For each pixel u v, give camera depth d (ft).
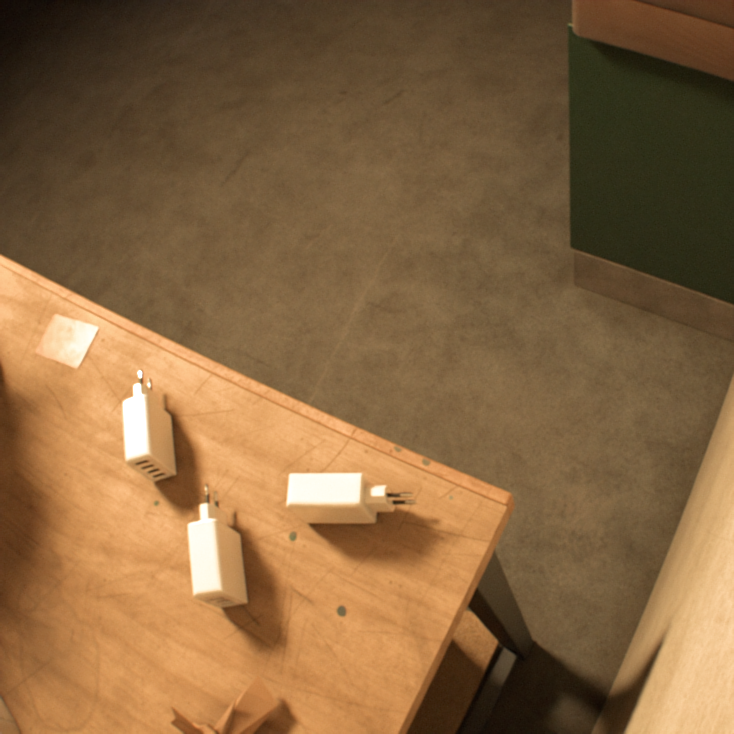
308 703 1.660
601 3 3.172
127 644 1.725
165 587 1.797
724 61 3.159
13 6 8.473
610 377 5.291
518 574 4.698
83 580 1.805
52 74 7.468
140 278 5.909
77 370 2.112
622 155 4.177
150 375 2.090
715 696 0.939
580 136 4.184
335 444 1.967
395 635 1.735
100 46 7.605
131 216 6.245
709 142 3.790
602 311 5.533
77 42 7.724
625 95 3.755
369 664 1.704
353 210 6.081
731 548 1.482
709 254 4.617
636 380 5.271
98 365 2.116
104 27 7.799
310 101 6.744
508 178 6.149
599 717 4.116
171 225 6.153
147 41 7.522
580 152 4.307
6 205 6.496
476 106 6.565
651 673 2.077
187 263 5.944
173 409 2.035
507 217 5.962
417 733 3.757
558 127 6.396
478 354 5.418
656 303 5.368
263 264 5.885
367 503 1.768
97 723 1.624
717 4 2.901
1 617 1.751
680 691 1.301
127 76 7.243
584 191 4.614
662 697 1.536
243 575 1.791
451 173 6.205
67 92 7.251
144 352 2.127
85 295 5.872
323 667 1.701
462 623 4.034
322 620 1.755
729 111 3.539
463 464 5.049
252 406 2.028
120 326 2.179
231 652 1.719
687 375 5.271
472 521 1.859
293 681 1.686
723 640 1.086
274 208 6.149
